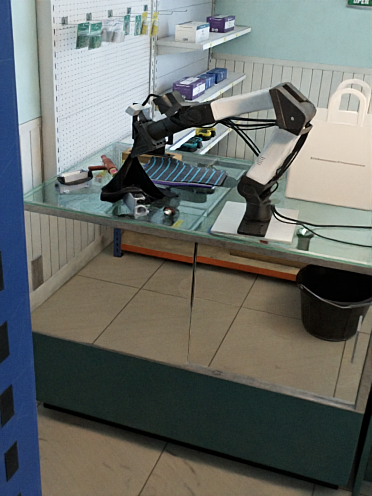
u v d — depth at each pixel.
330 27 3.692
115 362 1.767
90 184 1.770
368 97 1.727
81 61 2.415
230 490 1.744
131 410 1.823
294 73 3.866
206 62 3.929
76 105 2.447
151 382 1.754
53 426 1.939
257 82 3.963
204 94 3.307
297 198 1.754
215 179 1.852
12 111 0.211
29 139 2.274
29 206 1.643
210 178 1.858
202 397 1.716
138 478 1.767
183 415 1.765
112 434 1.920
